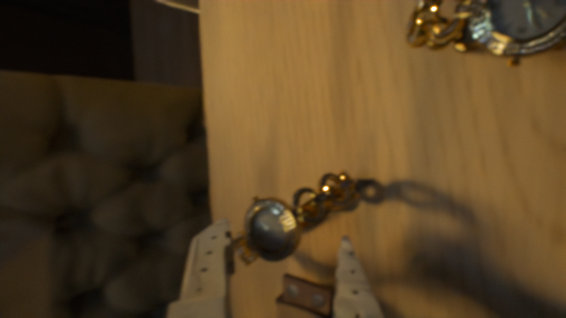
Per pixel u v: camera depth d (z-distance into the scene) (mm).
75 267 430
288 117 190
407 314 165
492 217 141
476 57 138
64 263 419
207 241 144
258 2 193
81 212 466
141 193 499
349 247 140
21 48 1158
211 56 217
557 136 127
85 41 1333
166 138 518
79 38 1314
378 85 161
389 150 161
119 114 462
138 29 1472
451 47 143
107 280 464
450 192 149
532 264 135
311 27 177
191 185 563
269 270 209
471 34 138
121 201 472
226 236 149
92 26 1354
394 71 156
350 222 176
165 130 517
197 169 568
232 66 209
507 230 138
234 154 215
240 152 212
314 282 176
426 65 149
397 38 154
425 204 155
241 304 226
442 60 145
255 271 216
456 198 148
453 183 148
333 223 182
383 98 160
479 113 140
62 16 1264
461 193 146
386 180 164
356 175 172
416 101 152
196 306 102
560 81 124
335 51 171
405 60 153
